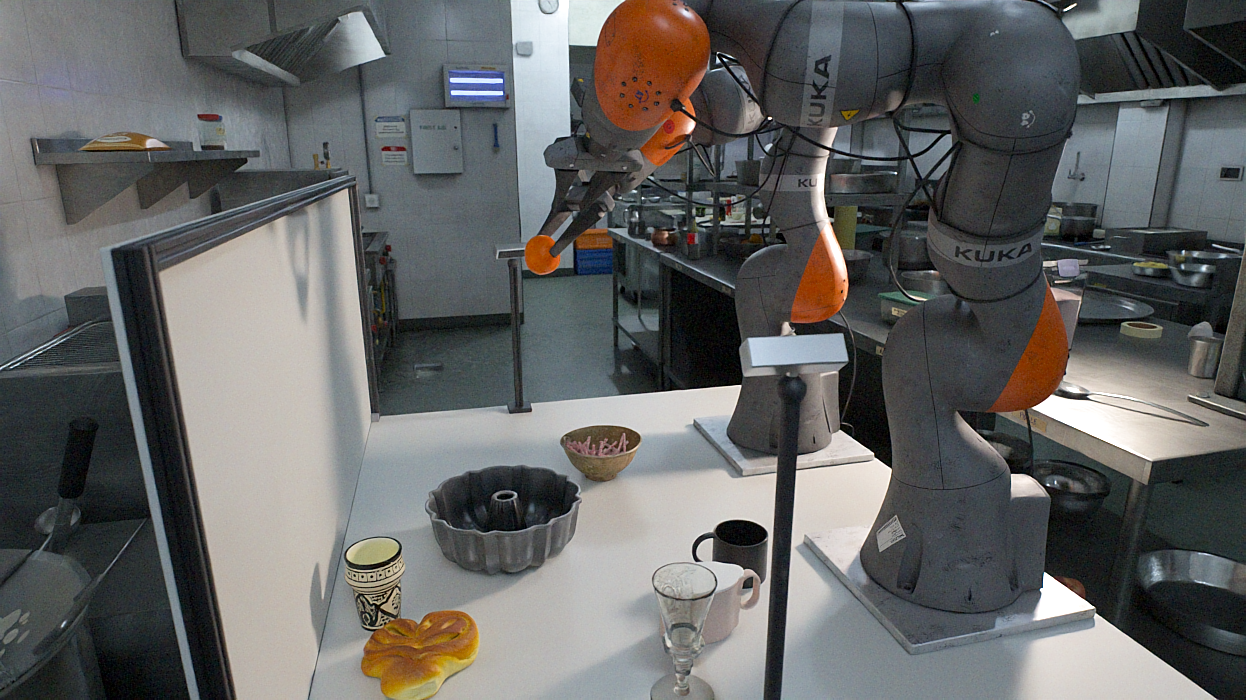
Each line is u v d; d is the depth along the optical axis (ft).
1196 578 6.708
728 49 2.928
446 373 15.635
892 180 9.634
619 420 6.075
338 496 4.146
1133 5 12.945
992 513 3.439
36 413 4.575
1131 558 4.346
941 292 8.243
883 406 9.963
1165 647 5.853
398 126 17.942
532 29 24.815
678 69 2.621
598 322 20.148
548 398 14.054
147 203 8.482
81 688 2.806
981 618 3.401
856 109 2.610
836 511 4.538
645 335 15.827
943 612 3.449
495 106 18.016
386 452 5.446
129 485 4.830
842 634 3.385
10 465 4.613
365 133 17.732
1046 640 3.324
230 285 2.345
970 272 2.959
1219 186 14.625
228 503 2.161
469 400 13.956
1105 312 7.707
